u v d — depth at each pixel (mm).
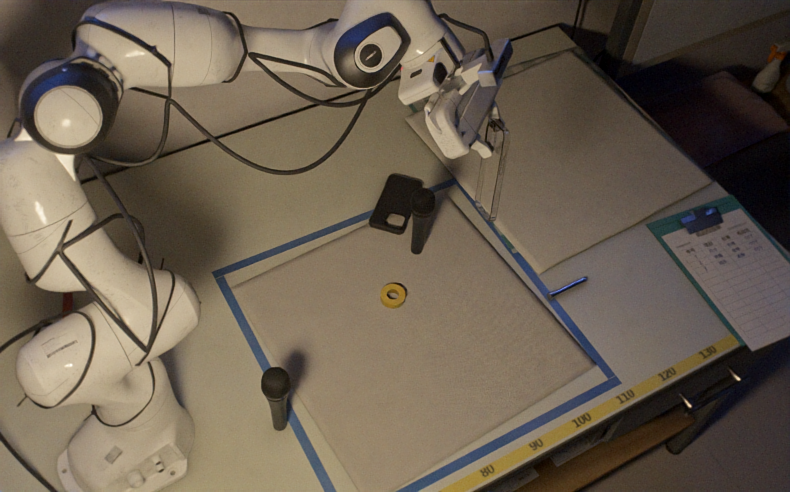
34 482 1365
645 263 1720
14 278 1606
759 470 2304
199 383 1493
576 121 1957
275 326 1573
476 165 1850
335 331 1574
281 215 1741
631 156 1897
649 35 2252
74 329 1107
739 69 2957
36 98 958
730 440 2355
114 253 1115
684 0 2213
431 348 1564
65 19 1504
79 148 989
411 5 1158
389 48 1147
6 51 1492
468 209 1781
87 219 1079
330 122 1918
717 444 2345
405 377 1523
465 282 1662
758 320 1645
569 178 1843
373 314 1602
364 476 1403
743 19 2441
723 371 1712
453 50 1198
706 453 2326
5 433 1414
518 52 2112
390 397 1496
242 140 1866
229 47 1087
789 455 2337
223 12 1131
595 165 1872
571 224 1760
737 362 1716
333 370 1523
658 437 2122
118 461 1305
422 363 1543
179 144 1868
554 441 1464
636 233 1768
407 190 1785
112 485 1319
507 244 1727
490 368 1545
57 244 1051
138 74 1047
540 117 1958
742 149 2629
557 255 1710
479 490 1406
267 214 1740
